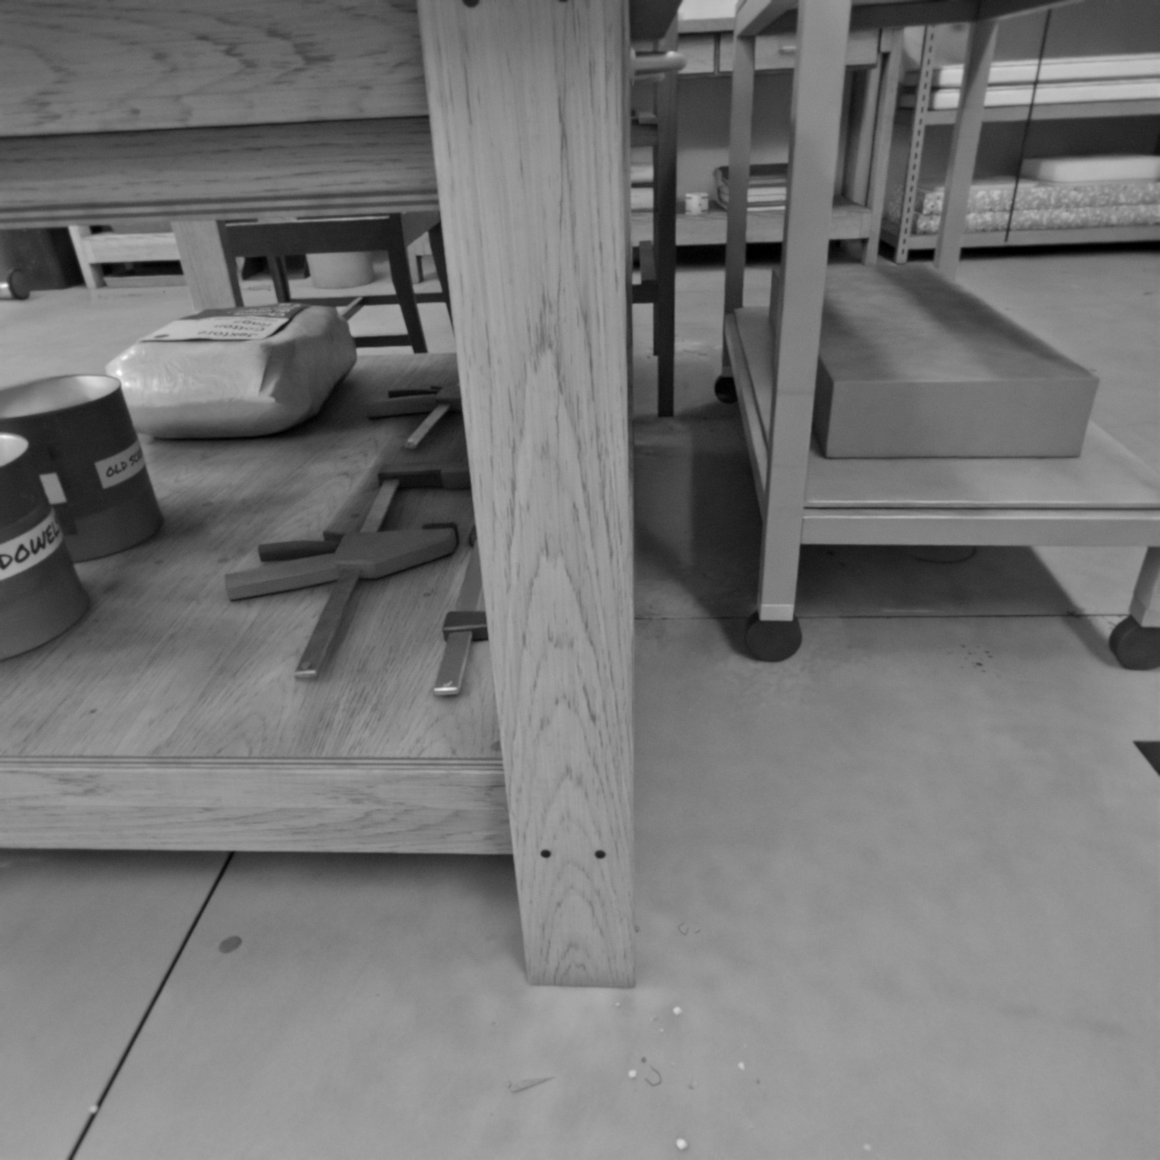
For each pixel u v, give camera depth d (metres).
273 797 0.665
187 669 0.753
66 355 2.699
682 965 0.713
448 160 0.401
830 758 0.924
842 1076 0.627
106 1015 0.697
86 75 0.426
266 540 0.974
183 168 0.480
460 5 0.370
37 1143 0.611
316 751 0.649
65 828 0.696
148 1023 0.689
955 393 1.033
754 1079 0.628
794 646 1.067
